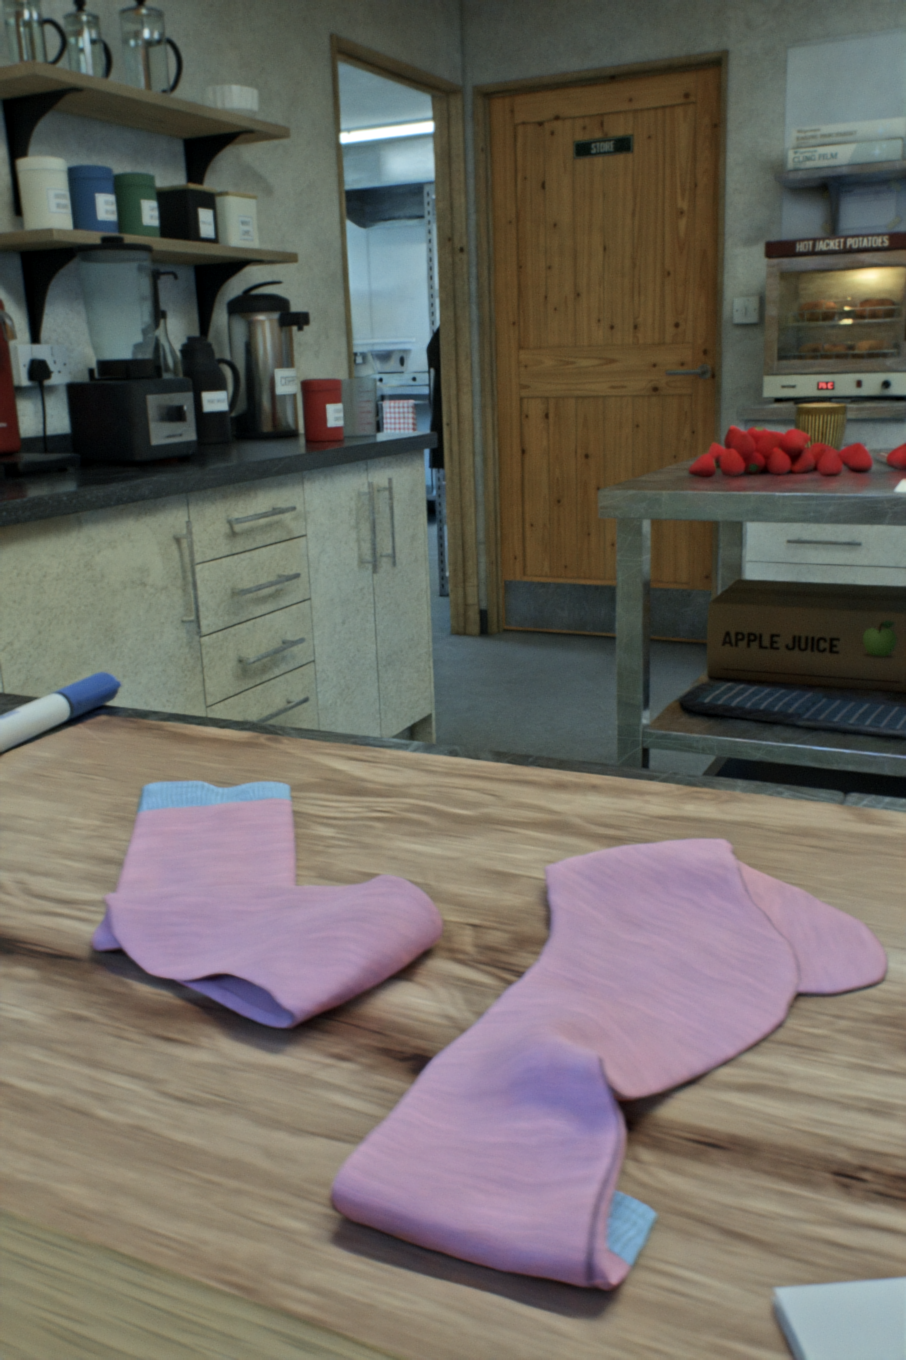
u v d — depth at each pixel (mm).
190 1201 282
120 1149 302
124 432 2355
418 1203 264
